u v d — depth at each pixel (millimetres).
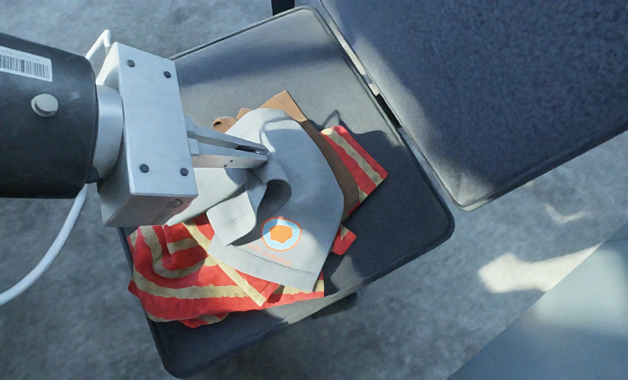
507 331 724
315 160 417
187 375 399
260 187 358
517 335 681
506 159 318
